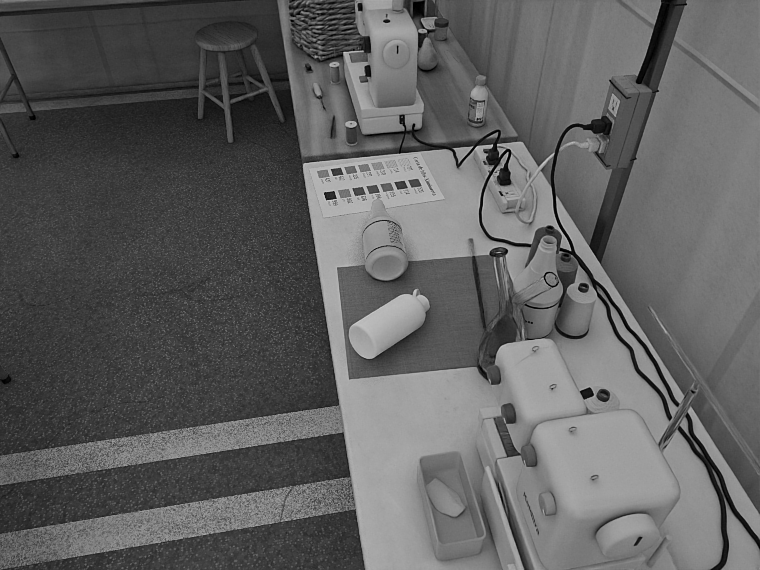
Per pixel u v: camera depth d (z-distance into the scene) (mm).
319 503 1737
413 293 1233
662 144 1314
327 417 1939
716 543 910
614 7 1425
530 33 1908
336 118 1786
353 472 993
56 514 1717
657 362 1150
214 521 1701
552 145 1845
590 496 675
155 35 3302
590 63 1563
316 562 1623
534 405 759
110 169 2919
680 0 1076
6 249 2512
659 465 700
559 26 1705
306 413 1950
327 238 1405
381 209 1377
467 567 886
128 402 1981
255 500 1744
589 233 1689
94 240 2551
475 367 1142
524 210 1477
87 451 1855
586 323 1169
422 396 1096
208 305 2286
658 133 1324
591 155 1621
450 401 1088
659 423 1056
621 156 1269
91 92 3436
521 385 782
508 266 1337
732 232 1130
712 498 959
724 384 1204
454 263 1343
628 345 1170
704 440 1032
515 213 1372
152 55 3370
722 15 1092
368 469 995
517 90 2070
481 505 952
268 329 2202
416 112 1681
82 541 1662
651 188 1374
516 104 2094
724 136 1122
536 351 819
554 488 698
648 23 1309
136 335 2183
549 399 764
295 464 1824
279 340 2165
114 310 2269
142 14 3219
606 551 678
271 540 1664
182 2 2582
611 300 1254
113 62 3361
